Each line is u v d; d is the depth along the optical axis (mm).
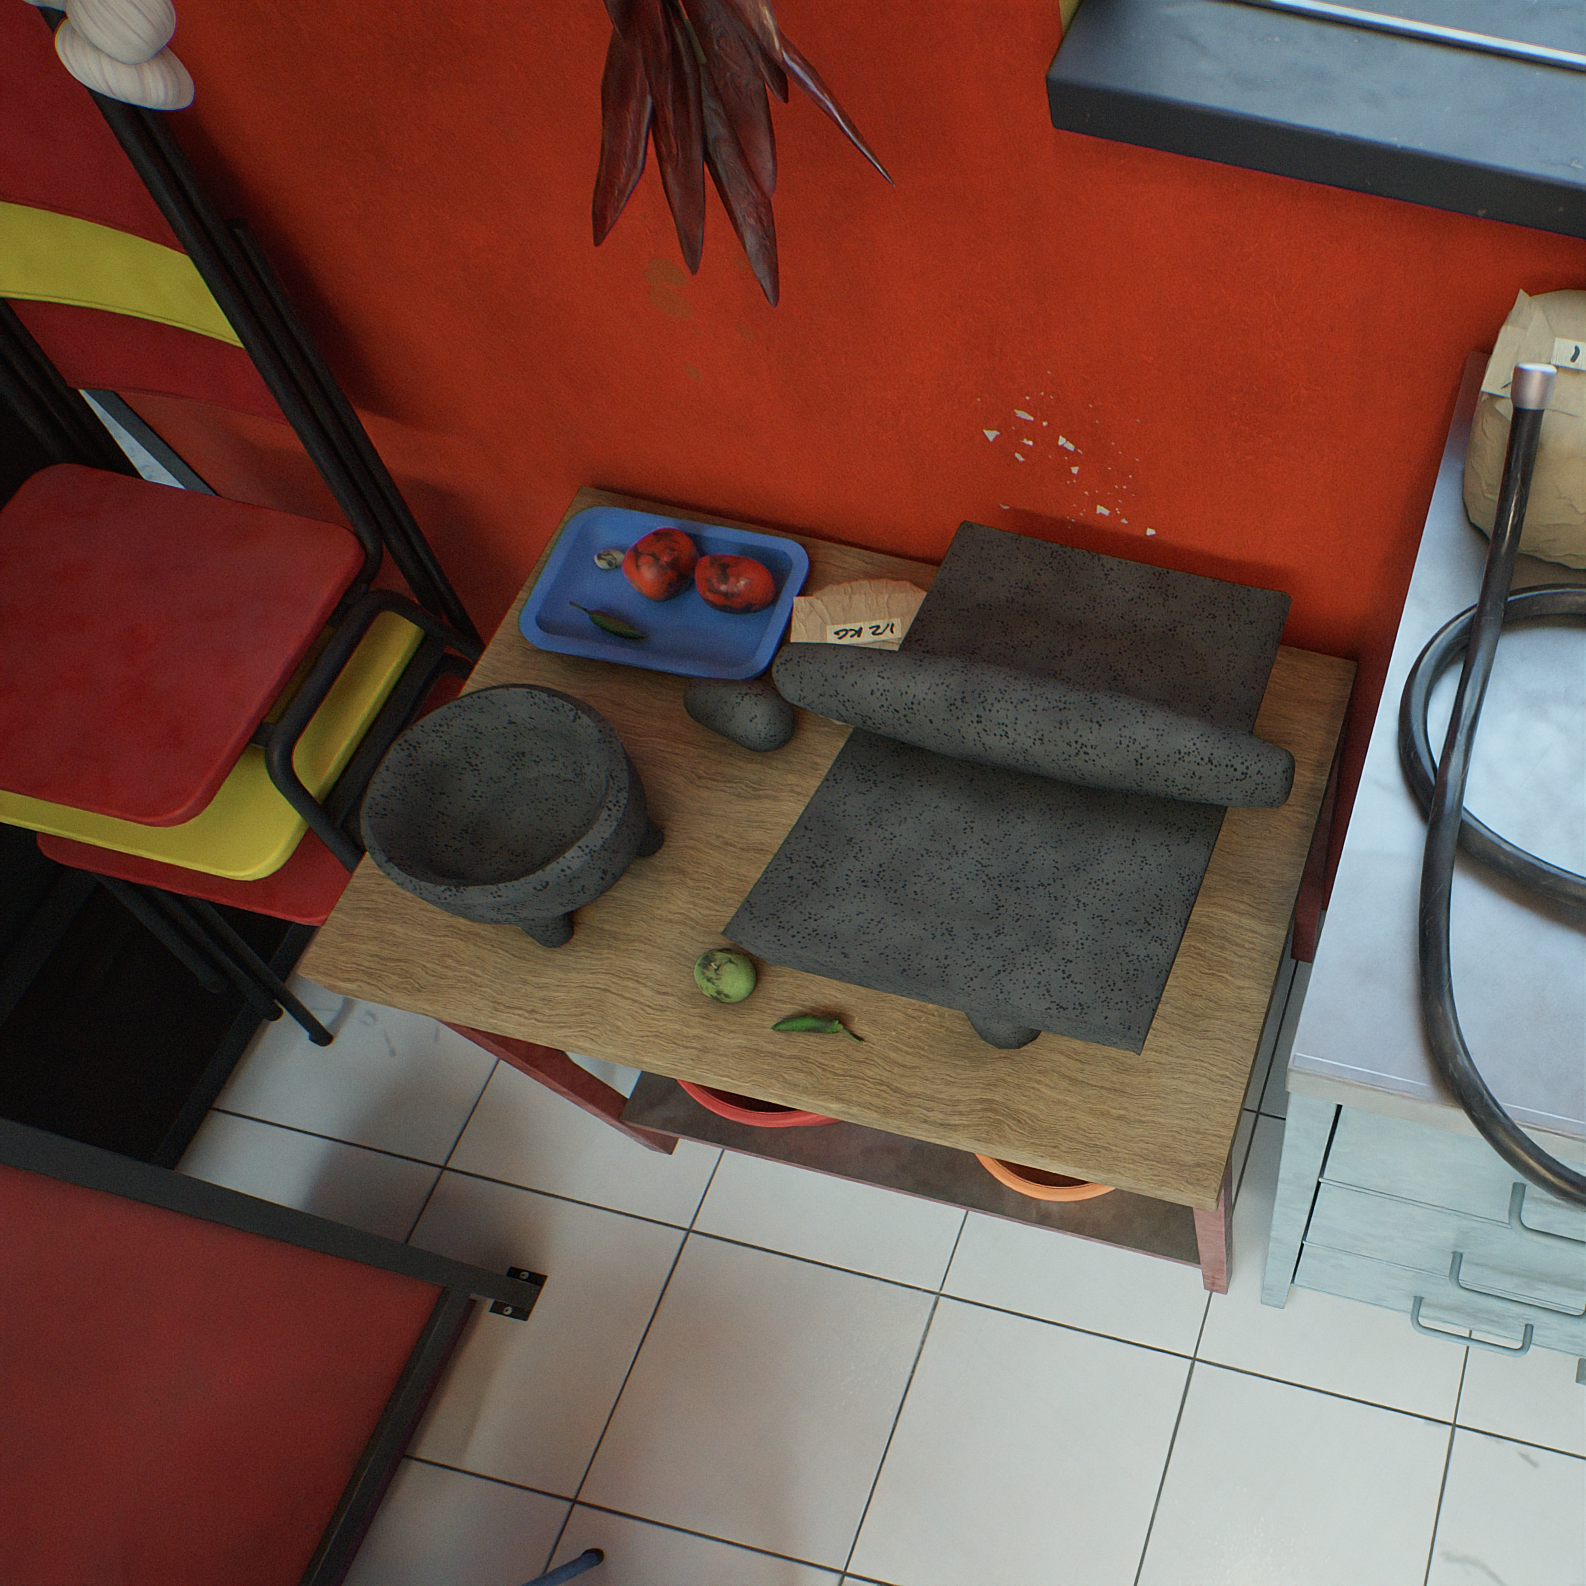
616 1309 1425
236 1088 1499
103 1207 895
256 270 902
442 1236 1447
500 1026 938
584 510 1080
